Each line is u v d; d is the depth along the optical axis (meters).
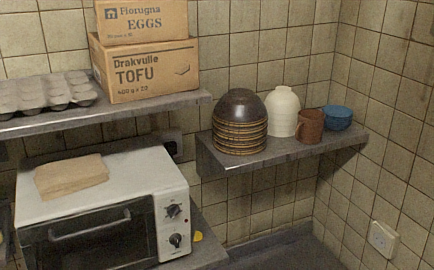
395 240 1.167
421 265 1.122
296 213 1.558
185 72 0.867
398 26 1.048
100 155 0.930
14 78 0.921
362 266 1.368
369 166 1.245
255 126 1.037
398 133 1.113
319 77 1.317
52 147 1.036
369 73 1.174
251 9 1.110
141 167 0.919
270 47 1.188
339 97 1.318
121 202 0.803
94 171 0.853
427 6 0.958
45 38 0.921
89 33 0.907
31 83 0.915
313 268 1.398
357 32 1.190
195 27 1.063
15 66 0.919
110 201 0.803
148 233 0.859
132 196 0.820
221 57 1.133
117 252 0.932
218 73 1.151
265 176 1.402
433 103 0.991
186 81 0.877
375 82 1.158
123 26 0.786
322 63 1.298
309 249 1.484
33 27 0.901
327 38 1.264
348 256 1.431
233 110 1.032
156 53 0.818
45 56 0.937
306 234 1.585
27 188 0.845
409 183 1.110
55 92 0.849
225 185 1.341
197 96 0.859
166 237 0.890
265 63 1.205
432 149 1.018
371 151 1.225
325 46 1.274
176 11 0.808
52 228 0.755
